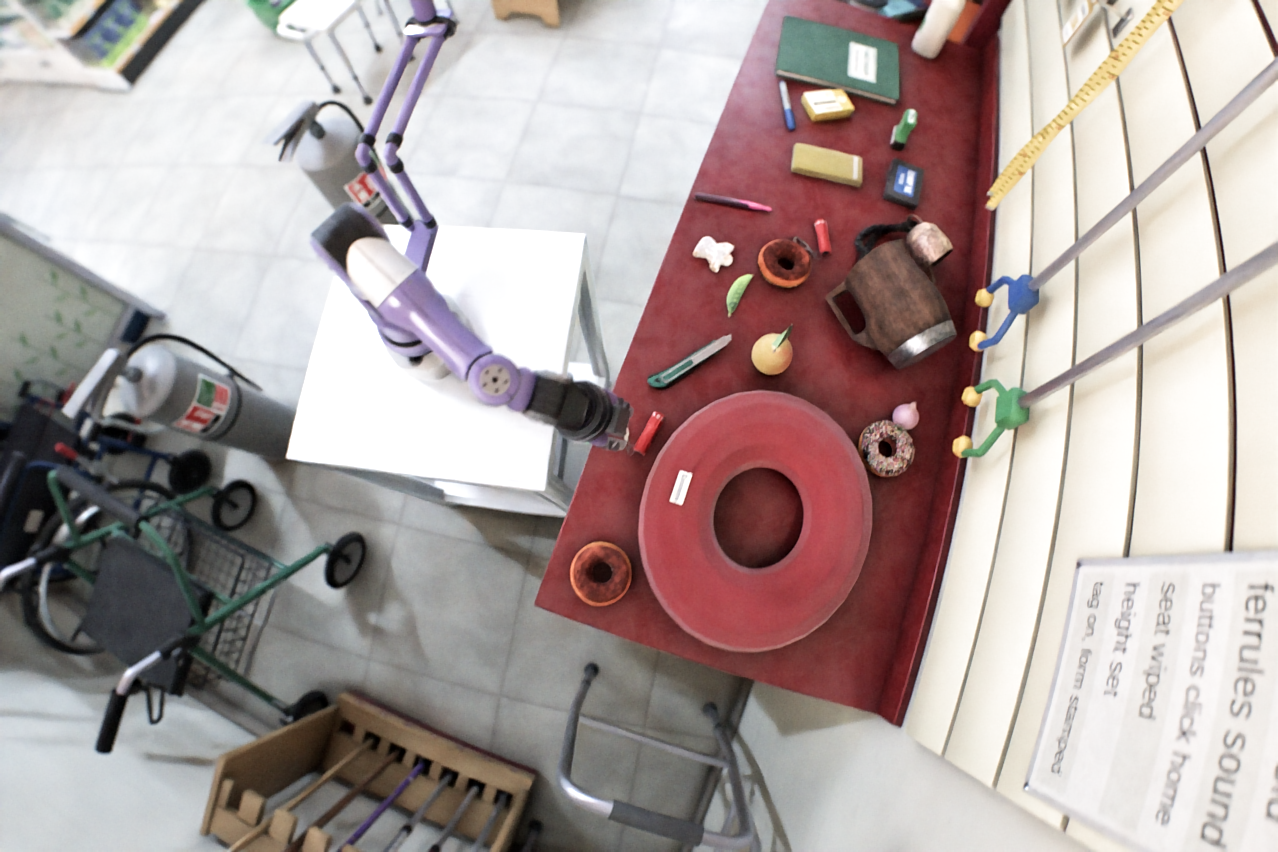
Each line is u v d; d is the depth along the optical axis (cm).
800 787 87.8
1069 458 48.9
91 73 200.5
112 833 75.1
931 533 75.4
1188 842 22.1
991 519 60.2
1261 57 29.3
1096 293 50.5
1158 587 32.7
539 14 207.6
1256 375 28.6
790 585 69.4
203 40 219.7
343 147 124.7
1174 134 40.5
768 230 89.4
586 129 197.7
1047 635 43.8
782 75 98.4
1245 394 29.3
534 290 90.0
